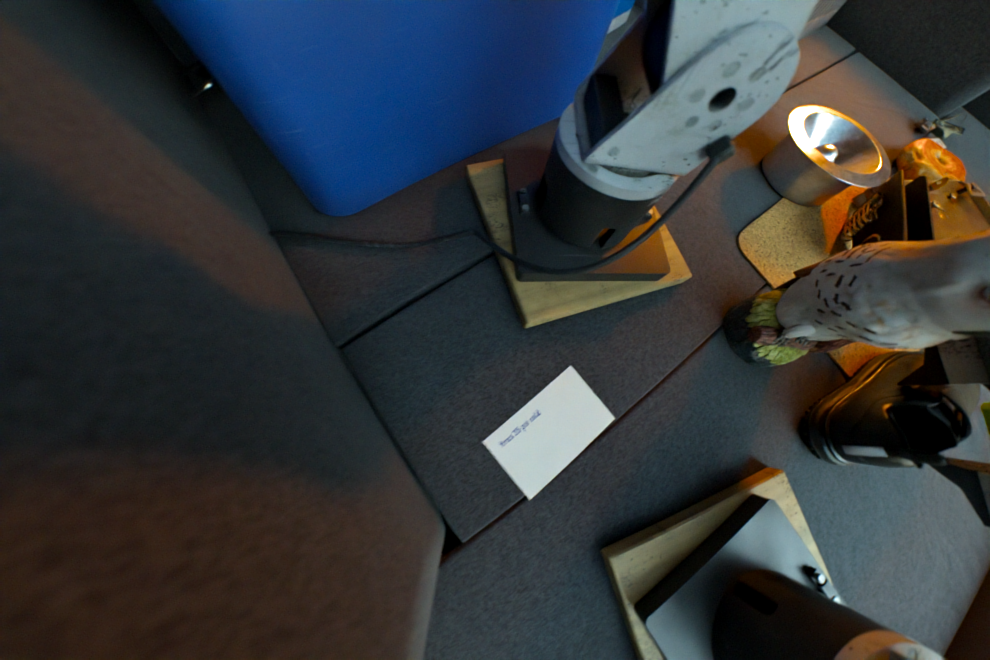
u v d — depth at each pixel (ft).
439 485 0.686
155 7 0.783
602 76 0.529
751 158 1.045
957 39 1.112
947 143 1.206
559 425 0.738
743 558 0.591
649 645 0.579
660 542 0.635
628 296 0.811
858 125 0.902
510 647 0.606
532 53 0.710
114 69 0.445
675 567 0.622
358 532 0.350
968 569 0.705
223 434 0.249
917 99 1.292
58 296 0.177
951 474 0.549
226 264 0.449
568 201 0.642
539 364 0.775
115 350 0.196
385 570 0.347
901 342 0.470
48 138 0.238
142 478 0.166
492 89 0.743
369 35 0.481
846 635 0.399
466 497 0.683
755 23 0.312
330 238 0.810
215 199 0.560
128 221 0.284
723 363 0.813
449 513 0.671
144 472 0.169
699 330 0.834
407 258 0.828
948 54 1.151
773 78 0.357
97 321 0.195
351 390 0.687
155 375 0.217
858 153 0.898
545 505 0.689
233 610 0.167
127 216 0.286
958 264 0.377
